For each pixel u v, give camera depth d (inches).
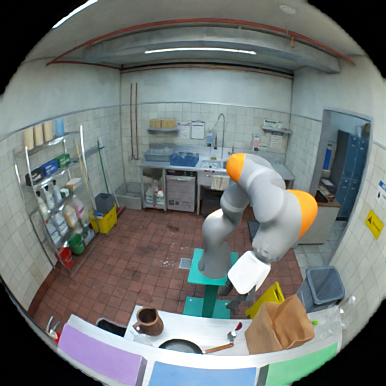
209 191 138.61
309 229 99.04
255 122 122.31
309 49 46.16
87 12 21.12
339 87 51.06
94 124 101.45
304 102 90.71
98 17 28.84
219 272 45.73
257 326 25.08
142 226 119.18
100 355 8.74
